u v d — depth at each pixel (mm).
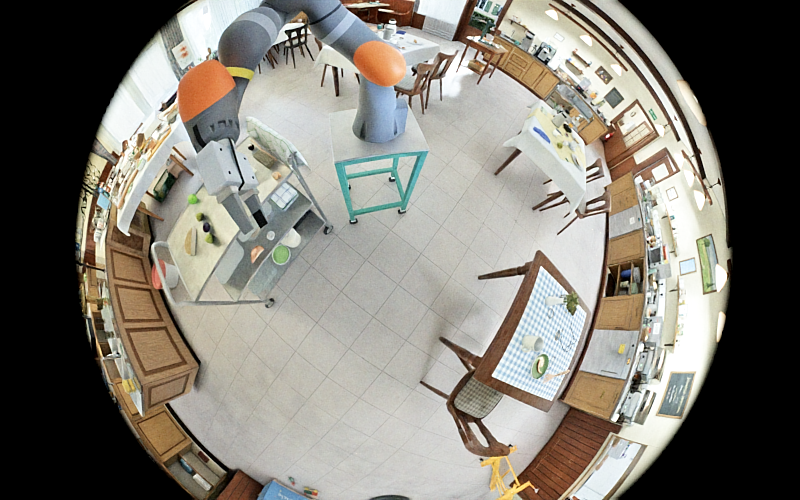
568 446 926
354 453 1049
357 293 1428
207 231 536
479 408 906
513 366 743
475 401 915
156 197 1014
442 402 1308
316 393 1171
